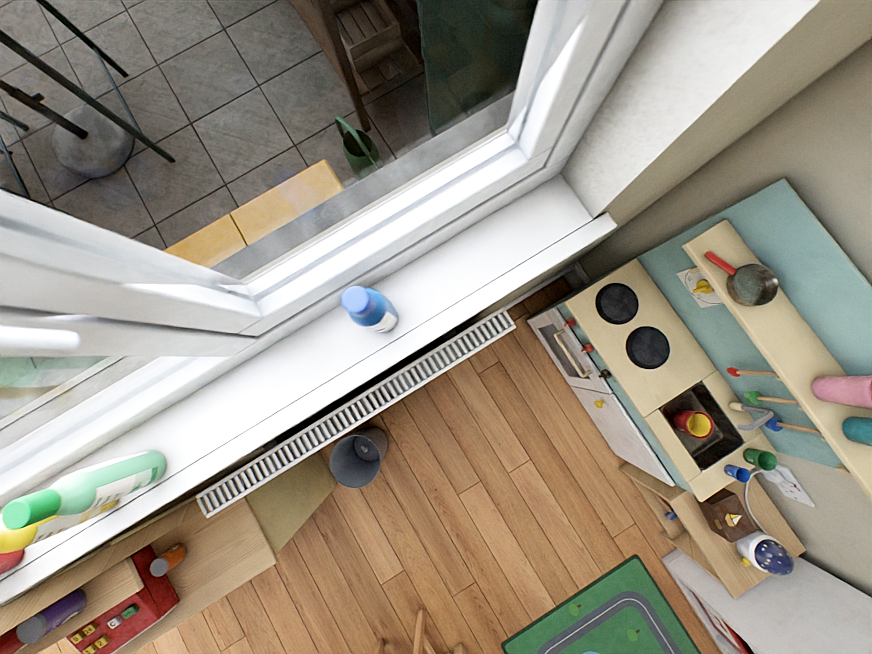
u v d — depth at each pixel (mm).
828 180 544
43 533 375
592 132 406
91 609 615
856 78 459
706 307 879
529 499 1444
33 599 482
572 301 1000
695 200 772
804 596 1017
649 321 989
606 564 1407
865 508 819
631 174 389
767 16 218
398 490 1460
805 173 565
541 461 1462
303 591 1419
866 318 576
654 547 1411
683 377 967
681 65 279
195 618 1414
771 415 828
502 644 1376
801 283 638
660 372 970
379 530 1441
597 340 985
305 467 1311
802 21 213
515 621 1388
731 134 513
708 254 671
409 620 1396
